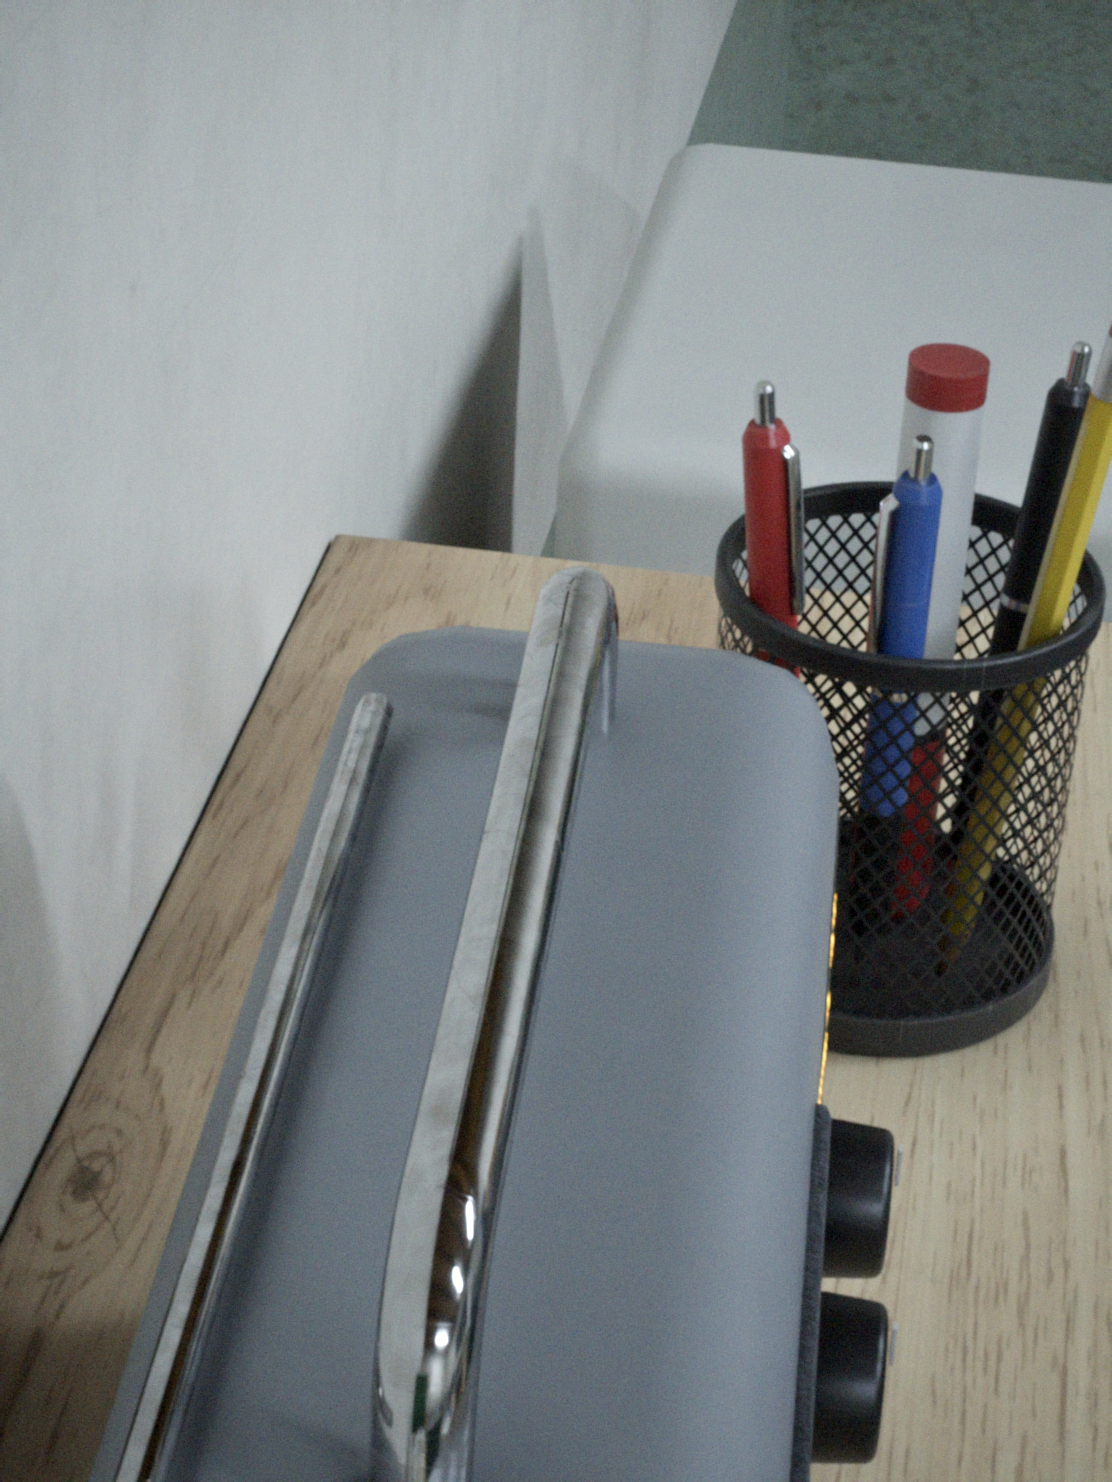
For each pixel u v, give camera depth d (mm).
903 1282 657
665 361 1020
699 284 1071
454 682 541
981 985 740
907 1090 711
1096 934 765
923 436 650
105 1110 693
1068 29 2446
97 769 692
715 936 484
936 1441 619
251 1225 425
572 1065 455
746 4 2056
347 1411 395
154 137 676
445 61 1007
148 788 739
